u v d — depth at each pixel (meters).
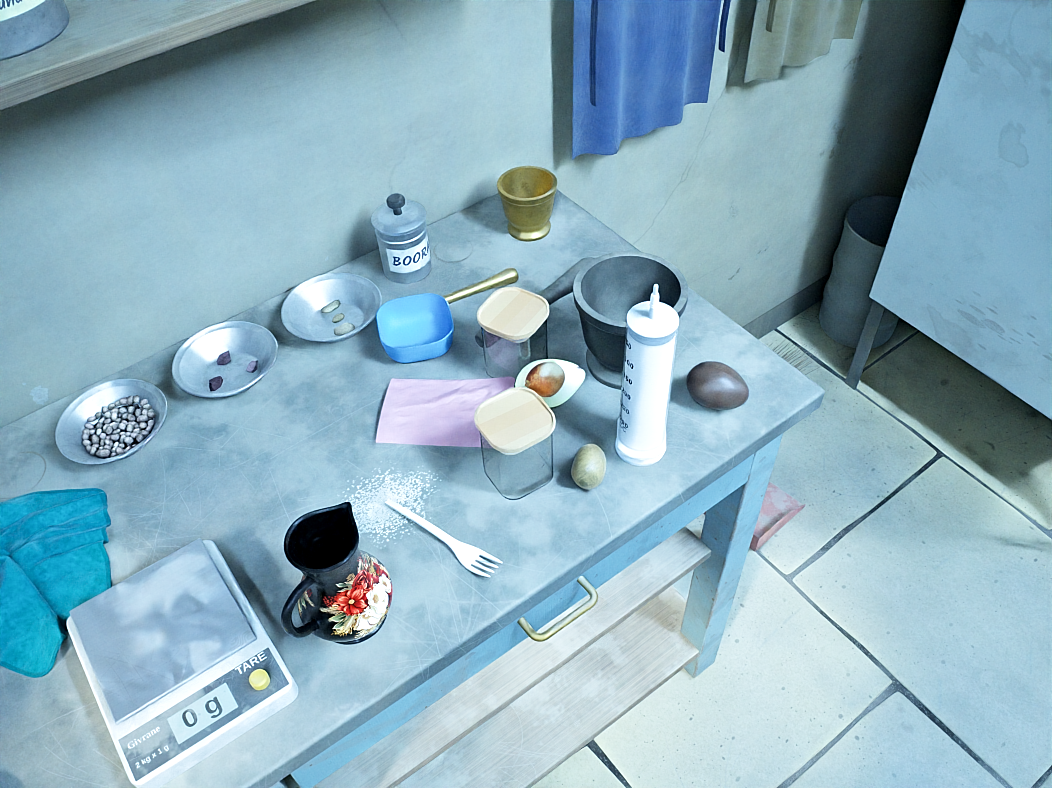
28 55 0.711
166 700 0.820
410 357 1.131
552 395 1.064
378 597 0.859
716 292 2.056
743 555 1.413
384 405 1.095
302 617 0.855
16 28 0.694
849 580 1.857
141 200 1.048
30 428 1.103
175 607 0.875
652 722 1.668
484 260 1.296
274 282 1.249
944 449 2.082
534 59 1.294
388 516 0.995
